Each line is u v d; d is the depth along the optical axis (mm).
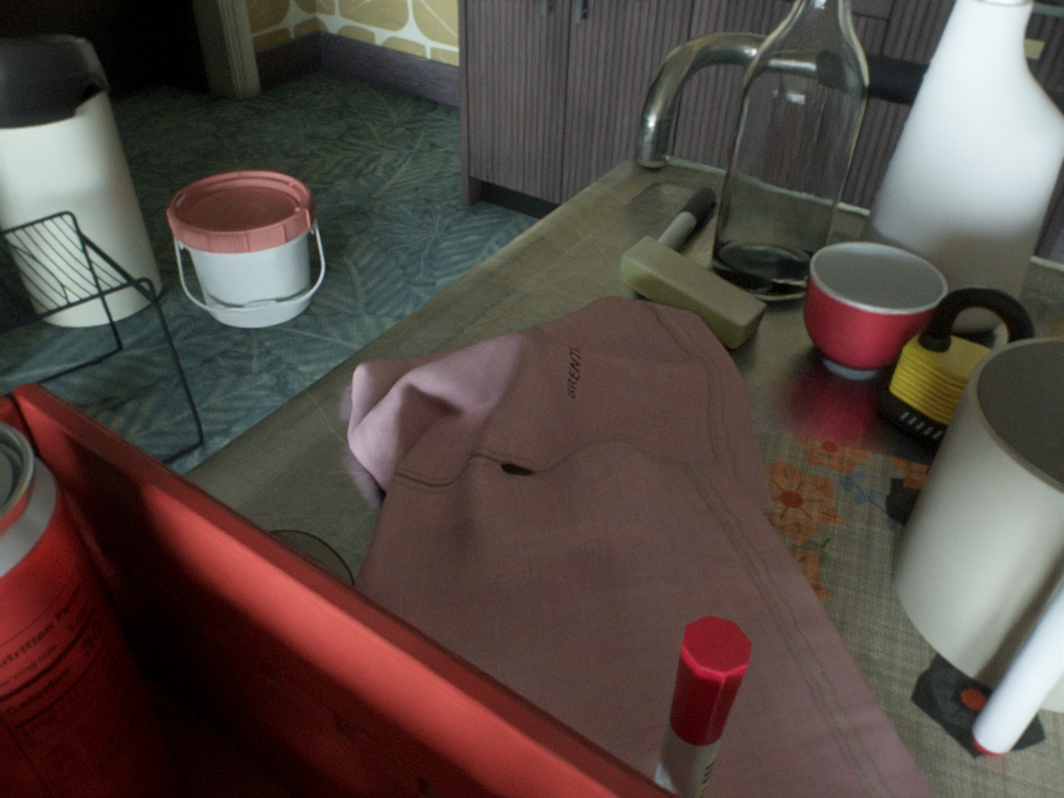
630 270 543
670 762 224
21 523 191
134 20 3141
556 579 353
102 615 224
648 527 377
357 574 389
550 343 457
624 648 349
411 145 2961
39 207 1900
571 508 375
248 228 2013
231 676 271
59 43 1771
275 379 1973
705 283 534
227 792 300
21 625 194
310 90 3320
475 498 377
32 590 194
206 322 2136
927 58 1745
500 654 339
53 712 211
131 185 2053
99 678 223
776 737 329
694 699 202
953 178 485
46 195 1887
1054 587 311
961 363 444
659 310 527
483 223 2556
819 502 428
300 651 225
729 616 368
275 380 1970
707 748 215
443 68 3172
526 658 343
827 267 522
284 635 226
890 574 395
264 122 3077
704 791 232
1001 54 462
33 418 255
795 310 562
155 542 248
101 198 1958
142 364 2002
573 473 388
